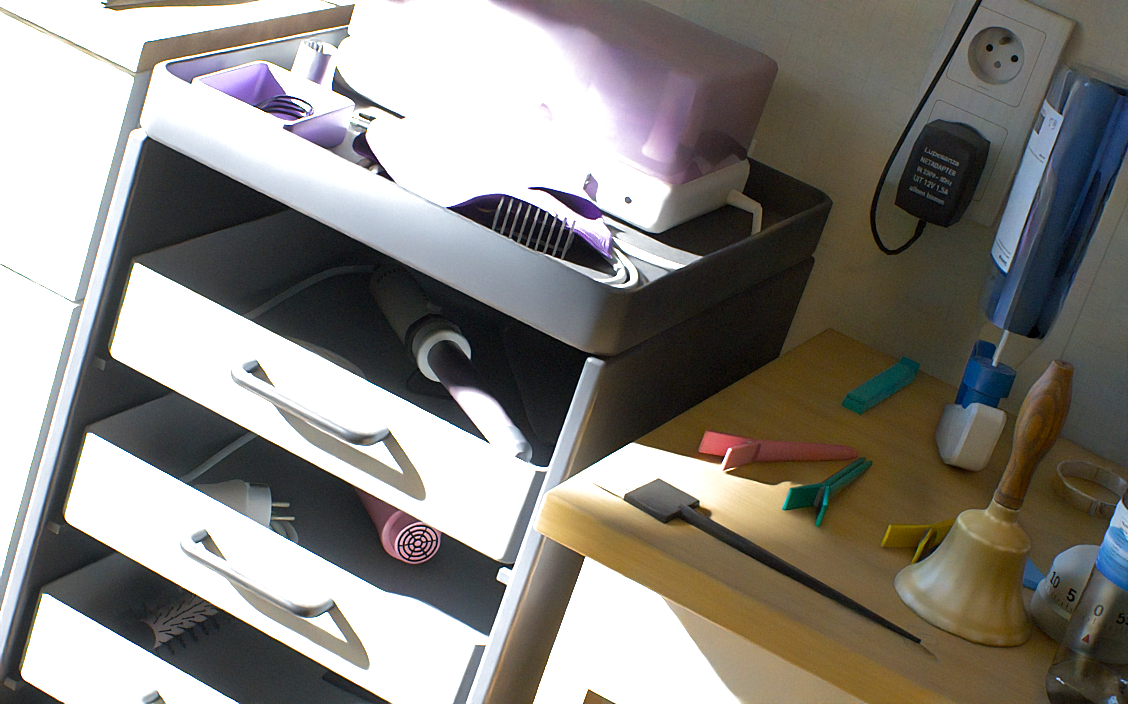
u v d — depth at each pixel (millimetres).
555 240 1688
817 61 1872
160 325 1707
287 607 1672
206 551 1696
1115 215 1803
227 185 1795
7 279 1793
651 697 1570
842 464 1663
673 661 1559
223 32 1781
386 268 1936
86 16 1712
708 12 1900
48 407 1804
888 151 1863
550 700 1600
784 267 1817
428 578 1859
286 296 1900
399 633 1677
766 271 1782
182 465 1898
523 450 1656
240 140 1637
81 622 1785
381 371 1841
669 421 1639
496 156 1775
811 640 1433
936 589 1493
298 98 1738
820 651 1432
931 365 1883
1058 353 1841
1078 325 1830
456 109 1796
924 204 1811
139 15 1744
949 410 1736
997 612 1489
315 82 1759
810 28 1869
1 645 1809
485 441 1788
